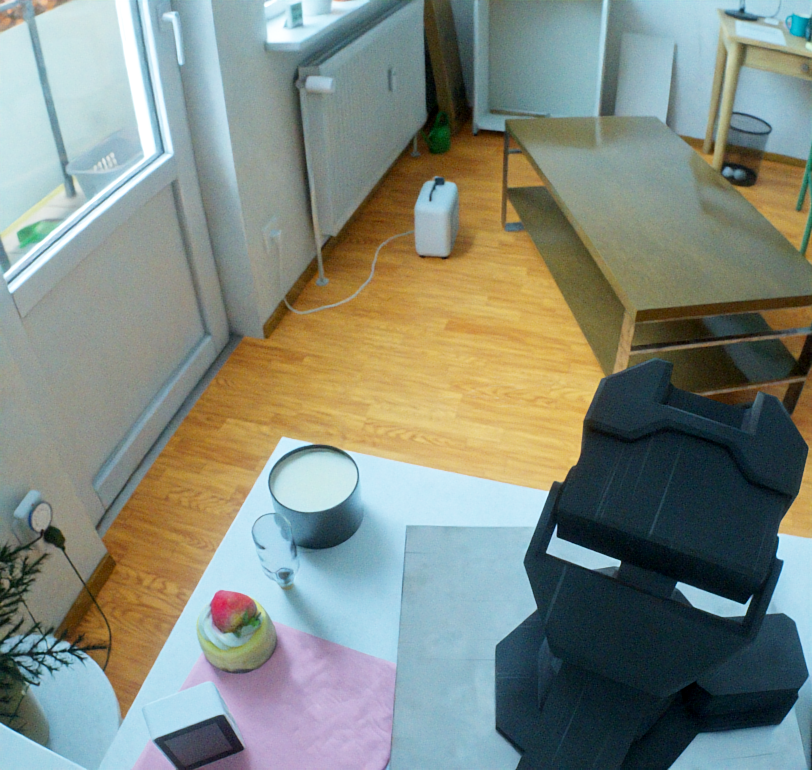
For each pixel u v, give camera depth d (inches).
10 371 48.86
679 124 133.76
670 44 122.98
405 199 117.59
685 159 89.18
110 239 64.83
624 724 10.64
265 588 29.94
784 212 115.19
